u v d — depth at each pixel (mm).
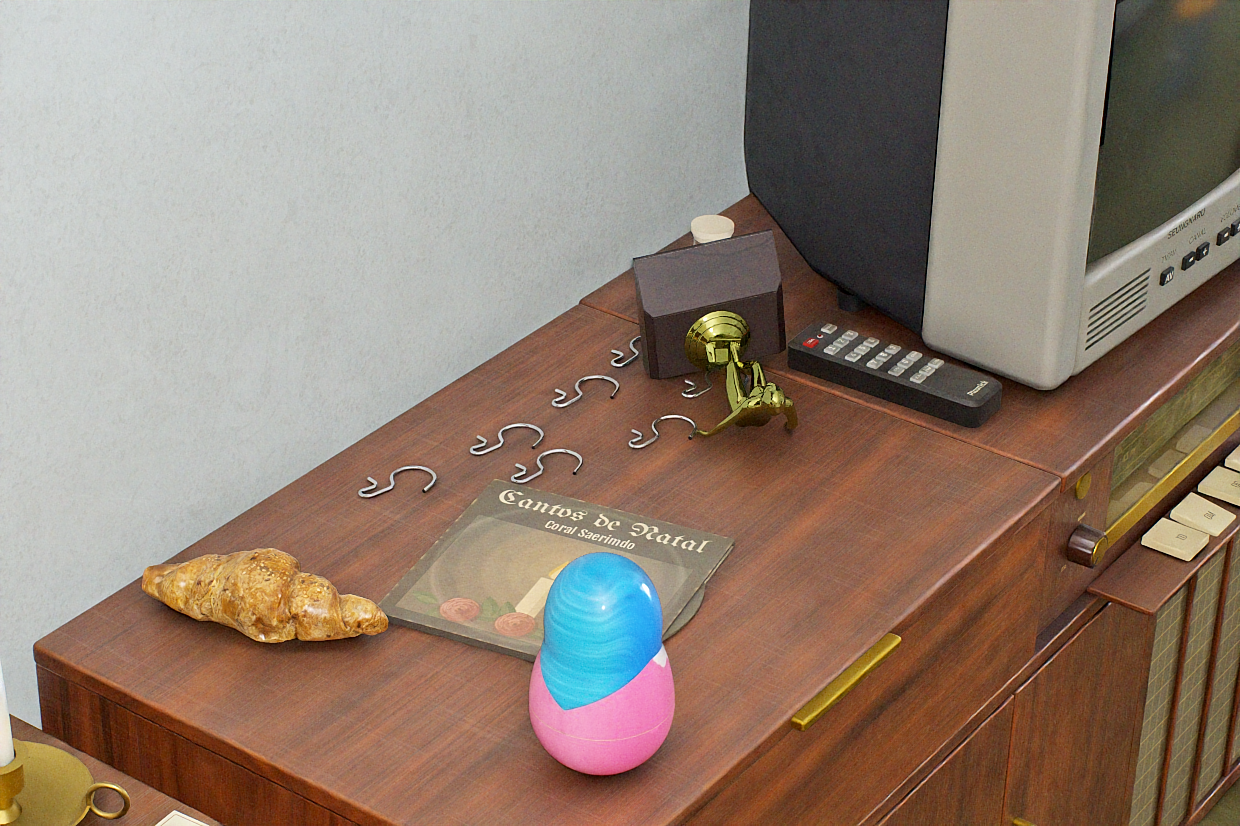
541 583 1893
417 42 1998
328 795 1709
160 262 1845
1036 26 1982
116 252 1807
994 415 2108
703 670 1821
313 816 1733
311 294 1988
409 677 1808
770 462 2044
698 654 1836
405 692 1794
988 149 2050
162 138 1809
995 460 2052
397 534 1952
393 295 2069
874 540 1957
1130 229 2125
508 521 1959
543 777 1722
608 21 2189
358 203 2000
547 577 1900
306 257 1970
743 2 2345
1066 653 2167
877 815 1964
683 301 2118
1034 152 2025
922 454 2057
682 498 1999
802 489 2013
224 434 1957
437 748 1744
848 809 1919
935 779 2028
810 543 1952
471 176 2103
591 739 1684
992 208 2068
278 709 1776
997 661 2058
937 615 1941
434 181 2067
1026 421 2101
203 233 1872
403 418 2088
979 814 2122
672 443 2064
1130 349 2199
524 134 2143
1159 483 2236
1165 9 2044
